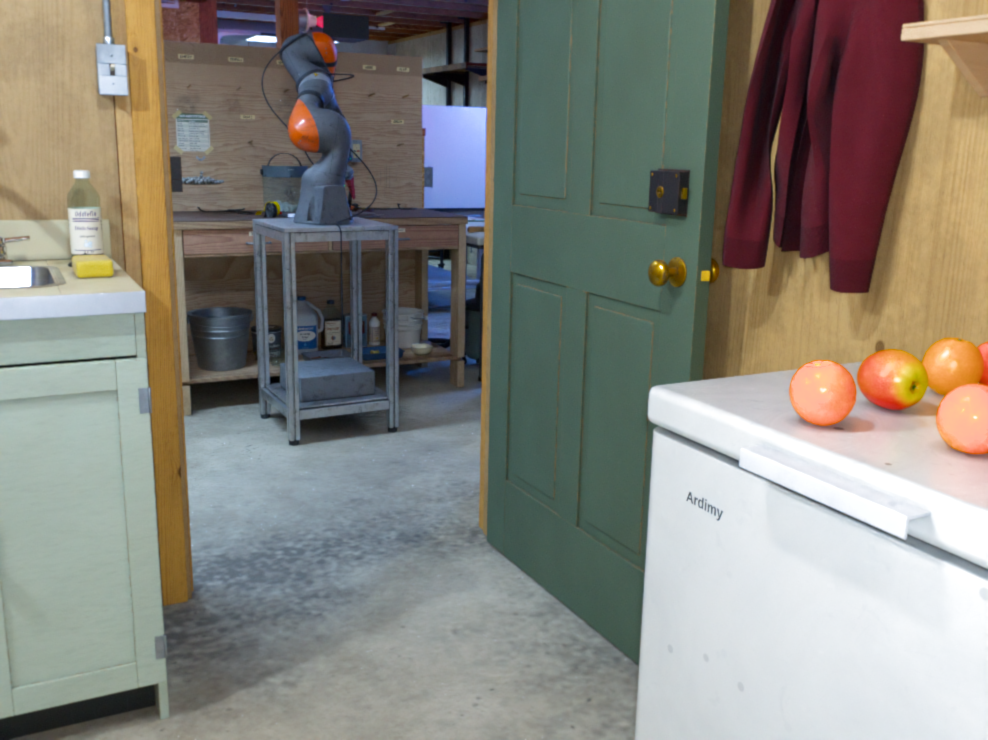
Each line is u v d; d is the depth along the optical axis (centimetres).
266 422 408.5
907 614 99.3
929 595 96.6
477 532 297.8
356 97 475.8
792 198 173.8
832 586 108.2
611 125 213.3
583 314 229.9
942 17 153.1
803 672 113.5
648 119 201.2
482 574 268.8
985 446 105.3
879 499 98.3
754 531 119.0
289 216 421.3
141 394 180.9
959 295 154.7
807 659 112.7
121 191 222.6
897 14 154.6
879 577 102.1
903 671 100.4
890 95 156.2
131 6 214.1
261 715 200.8
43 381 172.7
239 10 861.7
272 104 457.8
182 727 196.2
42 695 184.4
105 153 219.4
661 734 140.8
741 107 195.5
